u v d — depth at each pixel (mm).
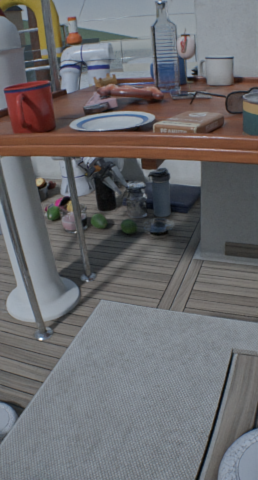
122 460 413
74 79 1923
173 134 519
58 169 2524
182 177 2262
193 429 444
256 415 452
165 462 406
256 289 1344
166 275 1469
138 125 585
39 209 1192
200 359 549
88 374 540
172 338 593
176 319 631
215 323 614
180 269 1496
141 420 464
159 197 1817
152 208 1990
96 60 1899
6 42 891
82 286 1448
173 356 559
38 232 1205
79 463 412
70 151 582
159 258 1578
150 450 423
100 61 1903
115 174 1727
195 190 2076
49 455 423
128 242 1714
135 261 1573
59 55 2419
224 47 1124
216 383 506
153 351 572
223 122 605
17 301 1348
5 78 928
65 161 1244
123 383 521
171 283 1421
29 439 445
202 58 1167
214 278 1426
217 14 1072
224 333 592
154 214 1893
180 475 388
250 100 503
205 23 1100
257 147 486
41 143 594
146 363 552
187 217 1883
